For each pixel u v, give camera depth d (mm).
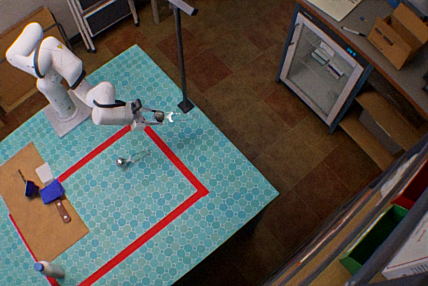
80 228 1491
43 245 1453
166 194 1565
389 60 1717
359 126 2364
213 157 1637
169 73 2732
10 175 1578
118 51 2818
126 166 1614
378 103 2058
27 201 1530
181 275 1428
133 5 2771
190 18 2964
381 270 473
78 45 2850
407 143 1954
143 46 2838
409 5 1915
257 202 1556
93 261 1440
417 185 963
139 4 3009
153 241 1483
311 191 2375
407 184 932
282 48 2847
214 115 2591
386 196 956
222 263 2184
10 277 1388
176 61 2778
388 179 1418
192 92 2666
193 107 1729
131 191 1568
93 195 1556
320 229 2174
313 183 2398
